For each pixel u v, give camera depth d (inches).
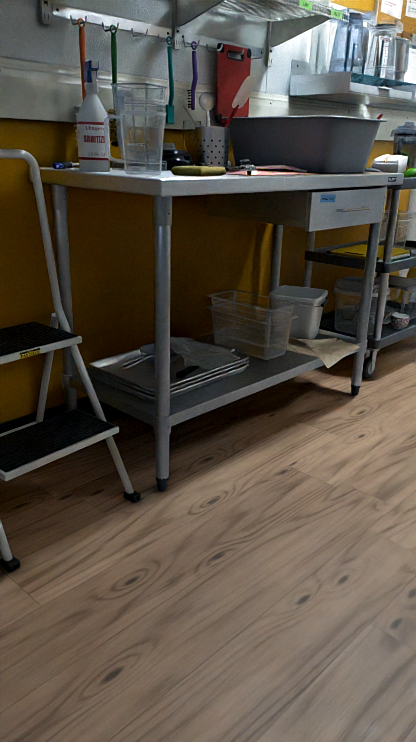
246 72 91.24
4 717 42.88
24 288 75.45
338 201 79.41
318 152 79.10
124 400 71.98
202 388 76.28
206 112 82.41
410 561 60.19
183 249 93.55
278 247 104.38
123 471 68.59
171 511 67.08
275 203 79.05
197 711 43.64
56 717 42.94
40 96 69.96
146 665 47.28
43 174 68.99
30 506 67.31
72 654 48.12
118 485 71.90
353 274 132.97
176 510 67.29
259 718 43.27
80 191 77.72
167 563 58.73
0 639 49.41
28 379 79.26
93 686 45.38
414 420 91.94
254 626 51.38
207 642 49.60
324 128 77.34
